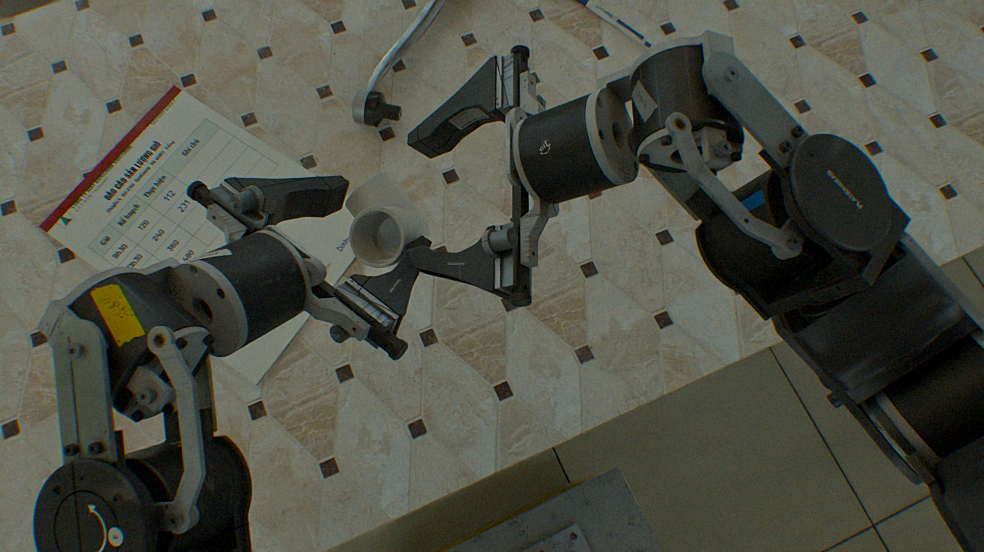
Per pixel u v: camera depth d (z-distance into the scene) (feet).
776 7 2.702
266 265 1.247
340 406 2.171
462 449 2.130
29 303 2.273
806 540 4.251
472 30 2.651
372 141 2.486
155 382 1.025
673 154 1.218
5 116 2.509
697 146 1.190
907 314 1.119
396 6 2.686
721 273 1.279
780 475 4.380
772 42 2.646
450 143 1.613
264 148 2.452
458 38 2.638
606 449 4.425
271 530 2.047
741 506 4.315
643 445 4.436
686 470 4.386
